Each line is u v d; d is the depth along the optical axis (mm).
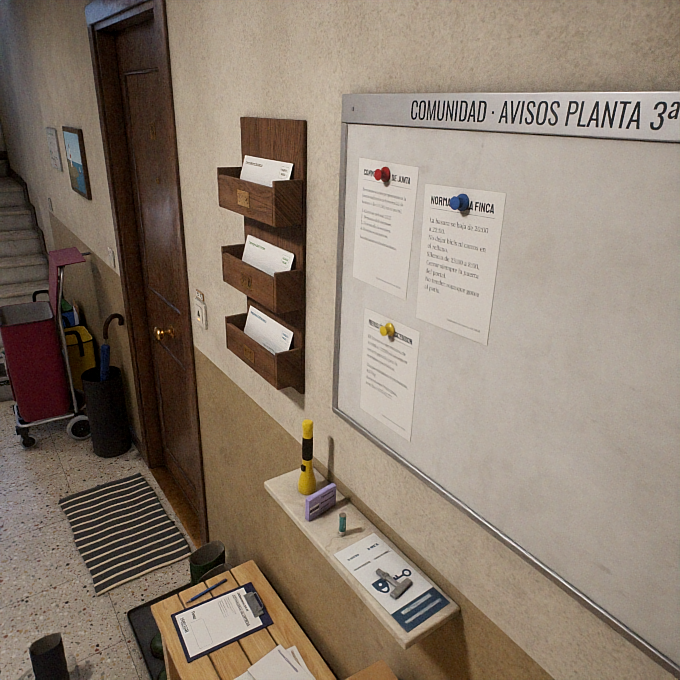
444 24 727
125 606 2128
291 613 1643
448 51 731
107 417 2918
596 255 605
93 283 3240
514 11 640
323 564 1385
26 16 3272
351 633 1333
